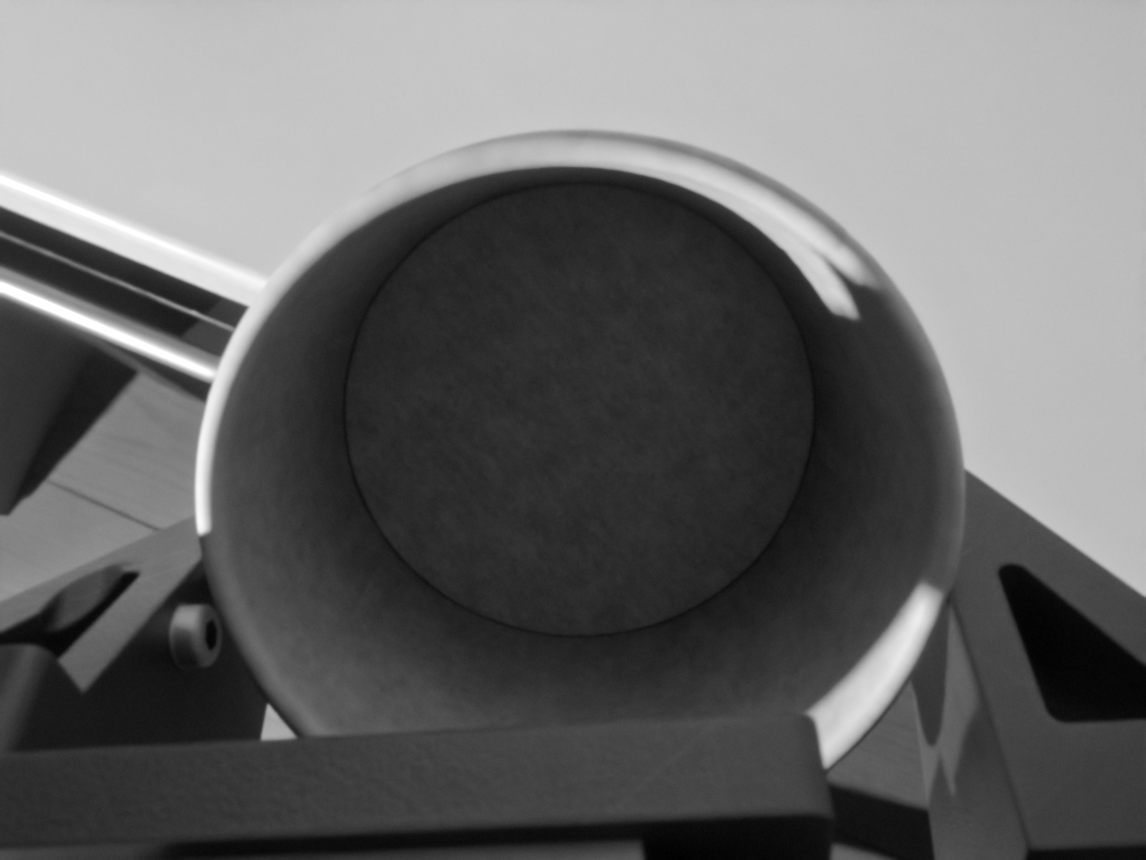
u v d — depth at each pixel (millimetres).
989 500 118
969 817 109
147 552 118
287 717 114
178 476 1043
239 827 73
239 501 113
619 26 248
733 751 73
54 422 1059
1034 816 93
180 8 257
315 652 122
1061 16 242
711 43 246
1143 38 240
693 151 99
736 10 247
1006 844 97
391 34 252
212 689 115
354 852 73
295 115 249
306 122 249
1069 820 92
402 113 248
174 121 251
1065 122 237
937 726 119
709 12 248
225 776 75
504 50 249
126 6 258
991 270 231
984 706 100
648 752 73
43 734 84
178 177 248
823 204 237
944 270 232
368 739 76
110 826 74
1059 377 226
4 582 1033
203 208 246
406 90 249
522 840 72
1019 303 230
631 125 243
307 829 72
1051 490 222
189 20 256
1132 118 236
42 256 717
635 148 99
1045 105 238
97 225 250
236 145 249
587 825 70
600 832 71
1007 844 97
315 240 102
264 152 248
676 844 72
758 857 74
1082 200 233
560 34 249
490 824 71
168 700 105
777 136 241
